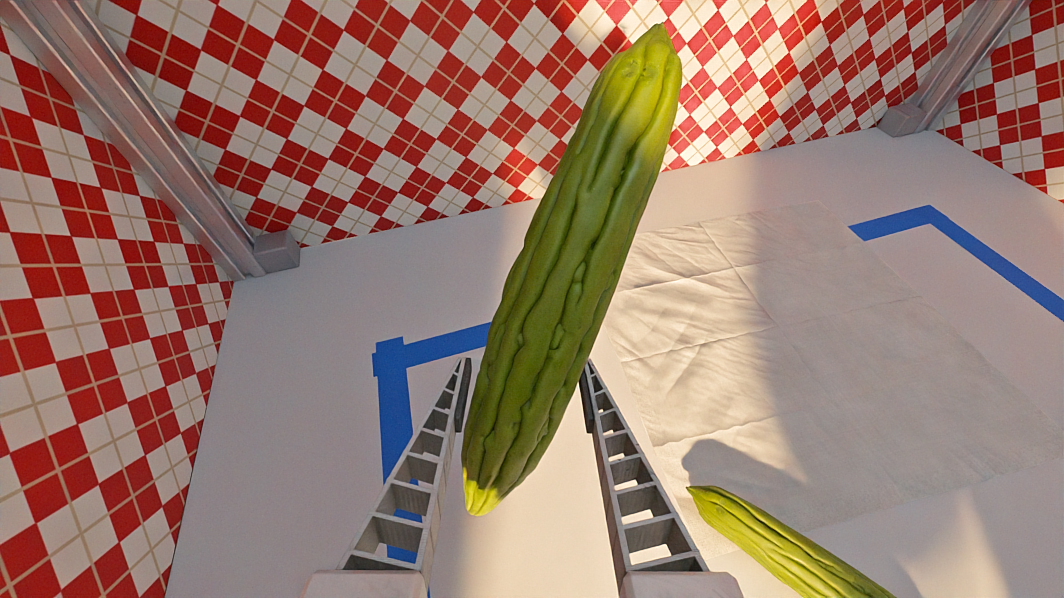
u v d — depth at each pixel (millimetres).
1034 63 565
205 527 354
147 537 322
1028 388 405
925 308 467
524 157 561
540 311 134
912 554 323
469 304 496
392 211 566
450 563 331
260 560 337
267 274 539
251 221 520
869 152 661
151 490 336
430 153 519
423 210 579
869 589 280
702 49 518
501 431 142
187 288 440
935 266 507
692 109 579
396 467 118
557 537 340
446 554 335
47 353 281
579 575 323
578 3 441
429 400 420
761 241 543
